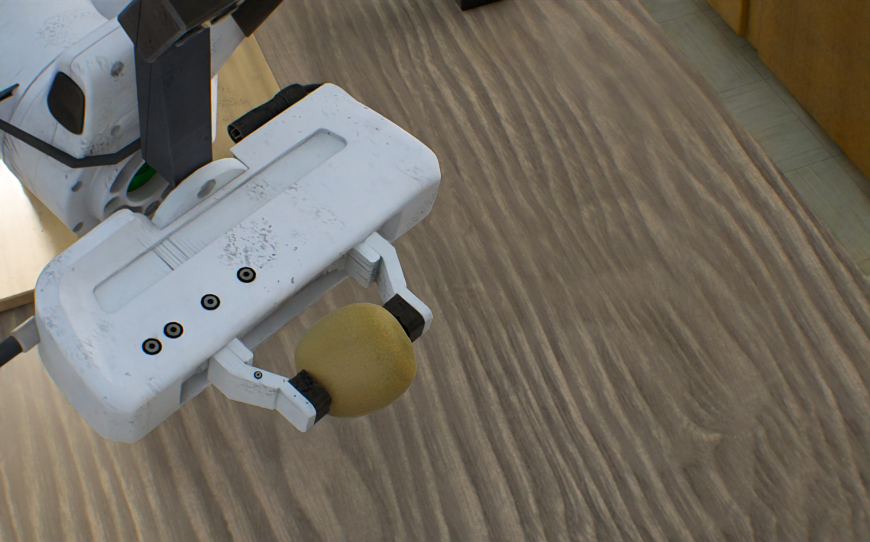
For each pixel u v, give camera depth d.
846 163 2.412
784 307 1.028
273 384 0.624
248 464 0.970
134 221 0.635
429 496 0.940
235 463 0.971
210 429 0.993
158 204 0.708
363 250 0.669
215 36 0.765
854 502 0.908
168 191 0.712
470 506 0.932
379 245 0.672
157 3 0.550
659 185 1.126
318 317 1.058
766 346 1.005
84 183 0.657
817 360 0.992
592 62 1.239
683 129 1.170
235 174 0.667
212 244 0.647
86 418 0.624
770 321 1.020
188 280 0.635
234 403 1.008
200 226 0.654
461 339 1.032
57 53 0.659
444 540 0.916
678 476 0.935
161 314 0.623
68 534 0.940
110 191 0.666
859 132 2.188
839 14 2.130
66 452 0.988
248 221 0.657
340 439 0.979
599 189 1.128
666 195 1.118
